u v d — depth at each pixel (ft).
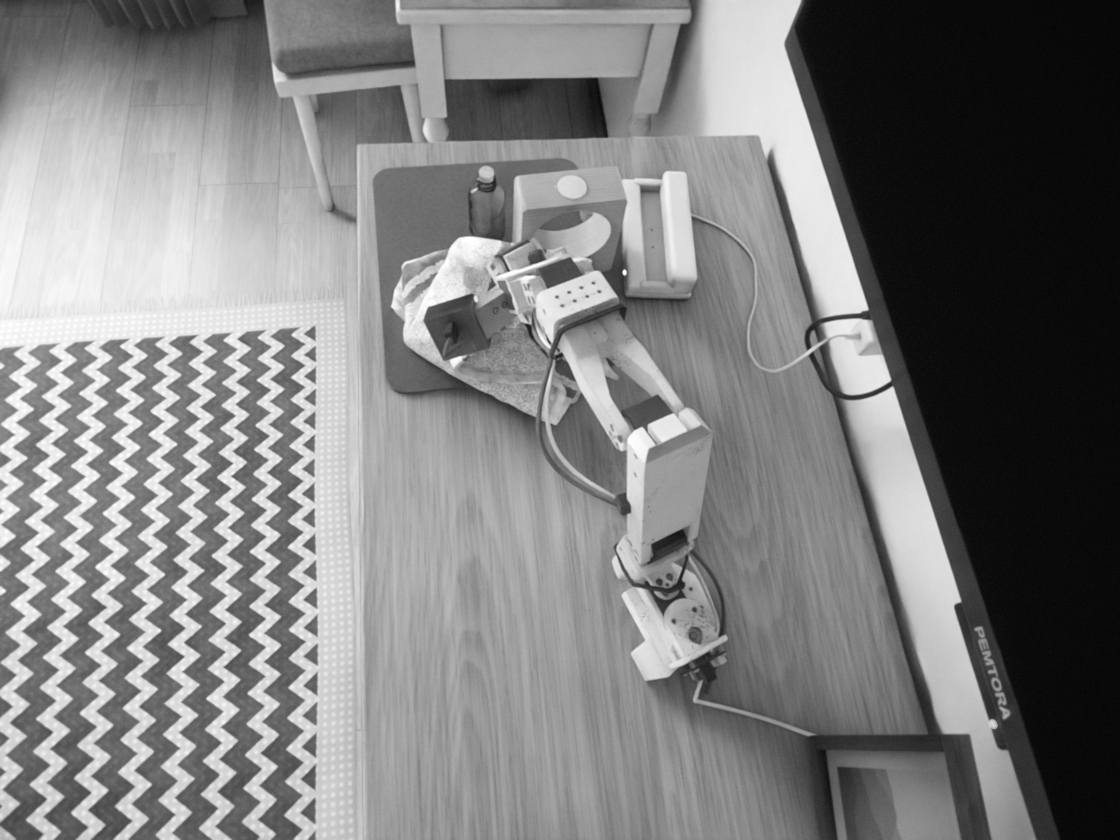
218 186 5.973
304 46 4.616
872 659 2.229
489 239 2.362
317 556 4.872
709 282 2.721
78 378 5.211
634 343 1.722
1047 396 1.116
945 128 1.301
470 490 2.325
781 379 2.585
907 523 2.279
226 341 5.426
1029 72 1.103
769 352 2.625
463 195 2.764
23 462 4.943
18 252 5.574
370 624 2.139
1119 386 0.990
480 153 2.864
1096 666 1.061
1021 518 1.188
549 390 1.788
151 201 5.860
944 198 1.318
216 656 4.577
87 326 5.373
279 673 4.571
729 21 3.398
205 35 6.605
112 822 4.182
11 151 5.930
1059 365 1.088
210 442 5.114
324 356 5.450
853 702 2.174
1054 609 1.132
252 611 4.700
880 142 1.502
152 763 4.317
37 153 5.944
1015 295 1.165
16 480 4.892
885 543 2.412
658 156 2.939
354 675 4.605
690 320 2.648
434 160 2.831
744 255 2.784
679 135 4.274
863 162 1.571
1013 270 1.165
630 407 1.636
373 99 6.483
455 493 2.317
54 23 6.504
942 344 1.354
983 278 1.234
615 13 3.683
